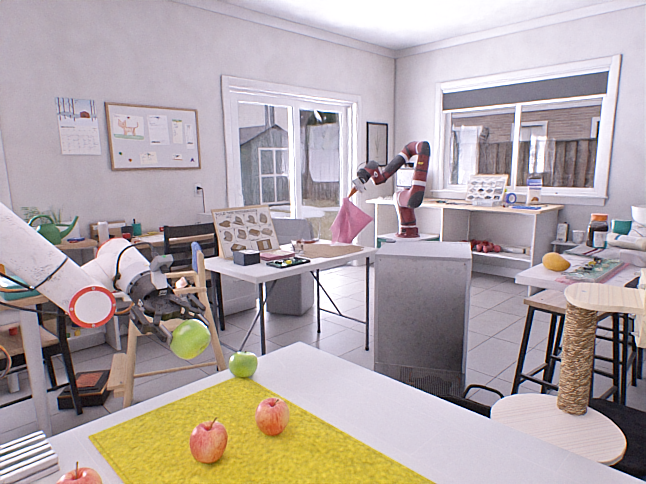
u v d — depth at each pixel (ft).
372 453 2.838
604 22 13.508
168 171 12.519
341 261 9.058
